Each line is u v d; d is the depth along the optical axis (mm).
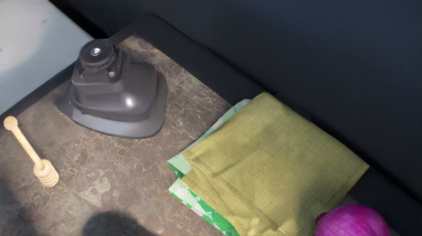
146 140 485
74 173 465
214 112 502
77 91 459
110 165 469
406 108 493
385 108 522
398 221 415
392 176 591
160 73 530
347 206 374
